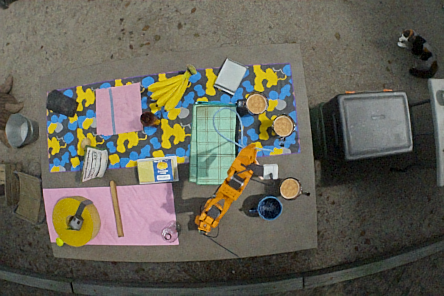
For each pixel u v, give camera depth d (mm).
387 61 2059
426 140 2032
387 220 2007
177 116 1085
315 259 1997
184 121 1084
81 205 994
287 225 1069
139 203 1072
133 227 1068
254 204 1073
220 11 2073
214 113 1074
